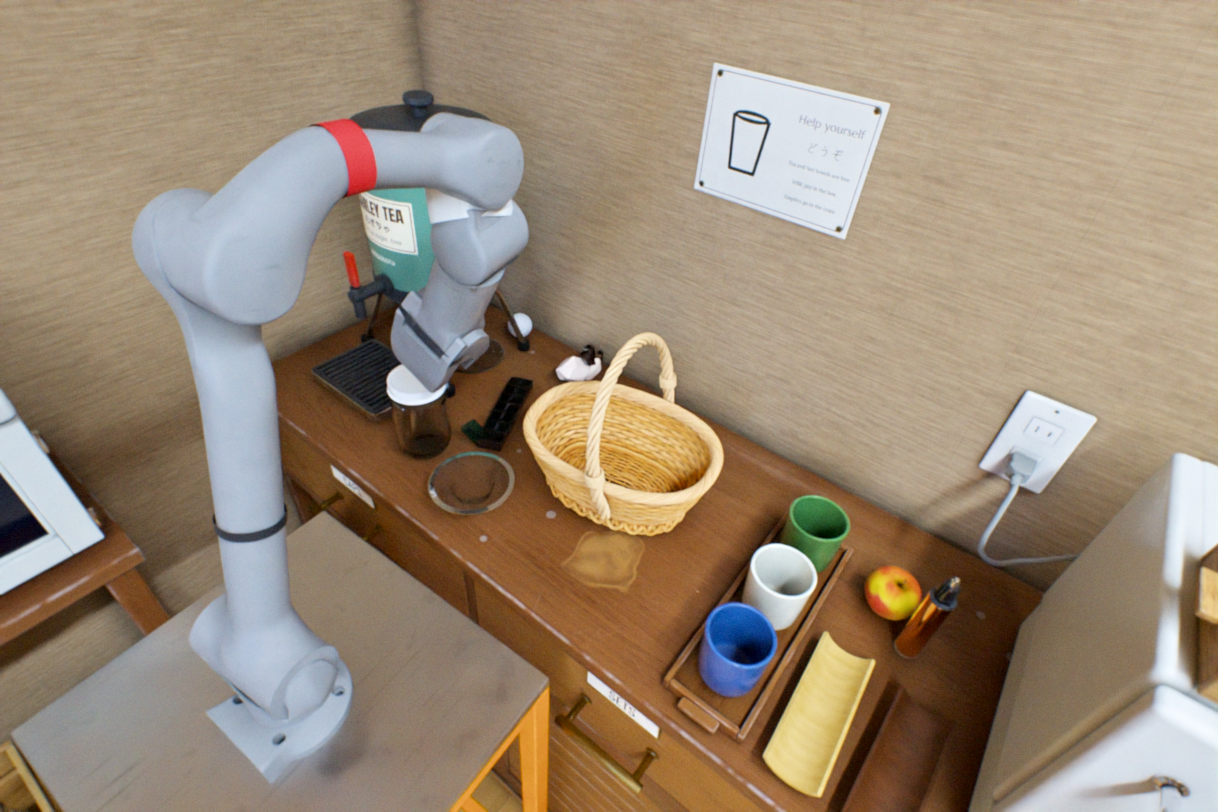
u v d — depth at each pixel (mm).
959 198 651
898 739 631
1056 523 753
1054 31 546
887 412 820
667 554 799
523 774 791
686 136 807
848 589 778
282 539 481
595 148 904
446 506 800
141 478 973
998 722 630
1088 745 429
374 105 1008
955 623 751
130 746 570
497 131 499
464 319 642
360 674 635
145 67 754
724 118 763
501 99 969
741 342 910
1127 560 528
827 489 906
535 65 899
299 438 940
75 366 834
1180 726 374
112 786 545
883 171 684
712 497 879
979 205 643
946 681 694
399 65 1012
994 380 718
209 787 550
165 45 760
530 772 769
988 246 656
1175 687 392
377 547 1003
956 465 796
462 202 527
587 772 935
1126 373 635
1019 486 759
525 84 926
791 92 701
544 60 885
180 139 815
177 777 554
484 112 1004
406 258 895
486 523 817
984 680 698
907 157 663
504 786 1252
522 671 649
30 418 819
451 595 895
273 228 357
